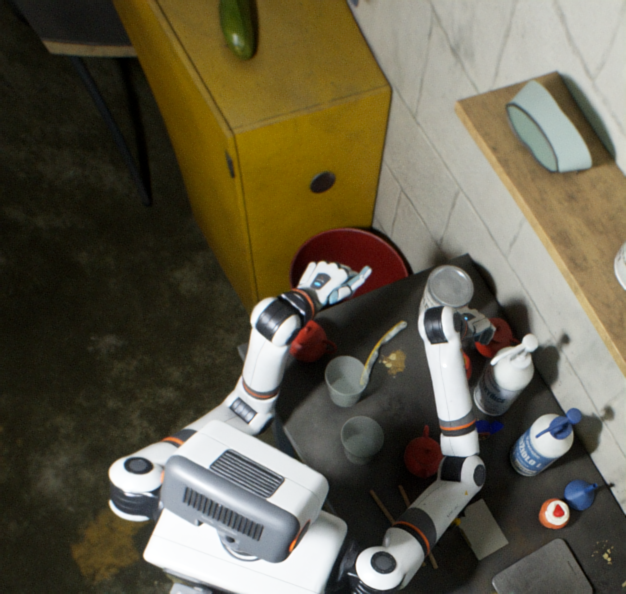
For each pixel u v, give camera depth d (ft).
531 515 4.812
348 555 3.396
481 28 3.614
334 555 3.290
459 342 3.740
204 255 7.418
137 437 6.889
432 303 4.499
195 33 4.337
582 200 3.145
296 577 3.196
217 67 4.341
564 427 4.158
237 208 5.080
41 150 7.140
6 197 6.957
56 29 5.597
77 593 6.473
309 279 3.474
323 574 3.244
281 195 5.178
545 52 3.284
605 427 4.681
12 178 7.010
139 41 5.055
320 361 4.585
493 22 3.515
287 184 5.086
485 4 3.517
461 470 4.036
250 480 2.482
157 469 3.287
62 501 6.576
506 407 4.726
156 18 4.311
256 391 3.757
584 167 3.051
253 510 2.421
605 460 4.908
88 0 5.711
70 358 6.827
